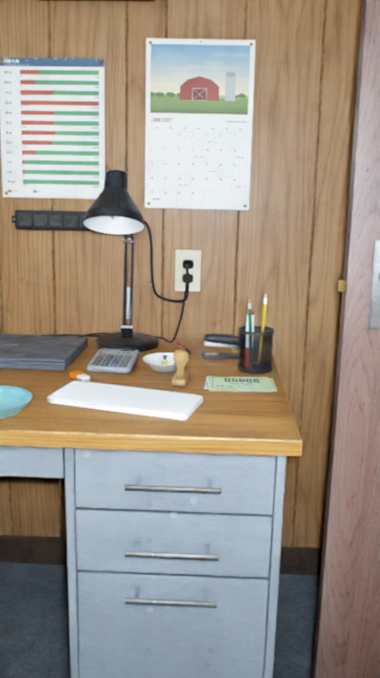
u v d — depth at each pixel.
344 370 1.107
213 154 1.714
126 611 1.231
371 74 1.001
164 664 1.254
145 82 1.689
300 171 1.725
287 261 1.779
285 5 1.635
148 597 1.222
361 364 1.103
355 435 1.131
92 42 1.672
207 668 1.253
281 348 1.834
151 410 1.203
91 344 1.731
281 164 1.723
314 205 1.746
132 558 1.205
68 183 1.747
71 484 1.178
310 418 1.876
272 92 1.683
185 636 1.238
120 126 1.716
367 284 1.072
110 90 1.697
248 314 1.466
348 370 1.107
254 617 1.224
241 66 1.663
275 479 1.165
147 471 1.165
